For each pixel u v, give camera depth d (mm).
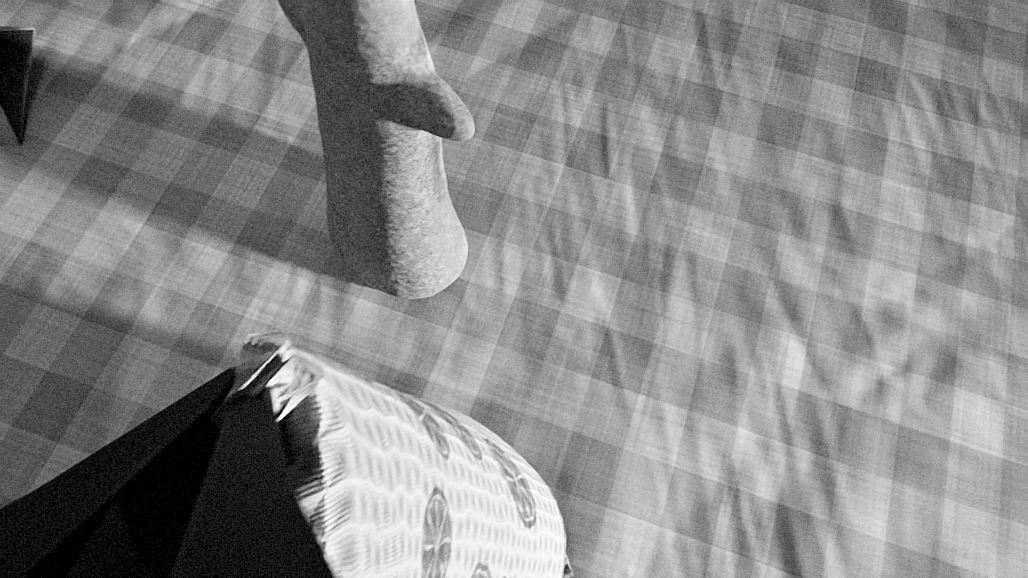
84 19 499
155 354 401
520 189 454
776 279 434
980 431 400
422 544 178
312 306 416
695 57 505
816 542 372
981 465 392
